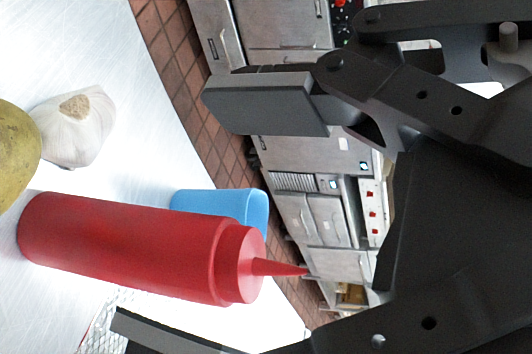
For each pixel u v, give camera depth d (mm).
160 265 204
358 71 110
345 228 3121
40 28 217
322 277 3795
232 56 1940
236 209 401
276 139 2434
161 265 204
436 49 139
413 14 120
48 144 201
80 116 223
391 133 107
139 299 337
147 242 207
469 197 87
